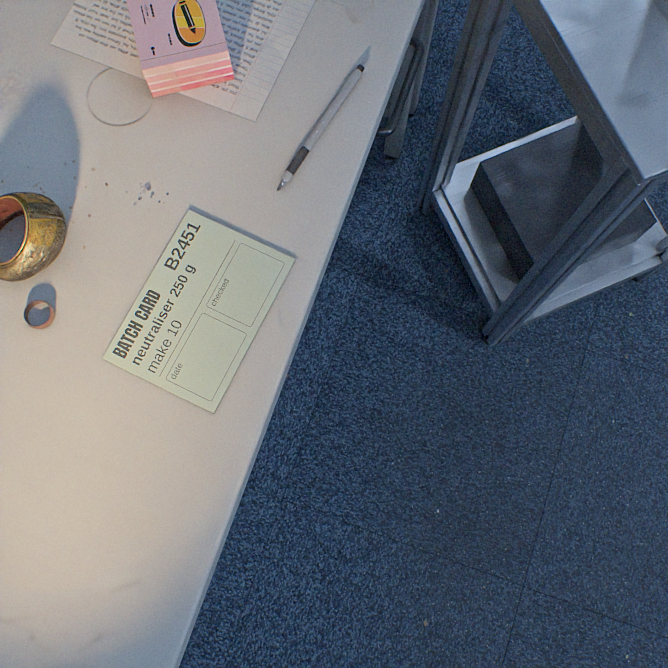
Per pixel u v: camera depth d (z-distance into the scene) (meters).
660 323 1.545
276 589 1.406
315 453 1.473
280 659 1.374
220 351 0.601
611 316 1.548
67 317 0.611
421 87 1.687
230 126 0.657
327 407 1.496
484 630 1.389
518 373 1.516
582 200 1.344
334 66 0.673
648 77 0.793
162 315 0.609
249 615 1.394
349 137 0.654
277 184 0.642
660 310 1.552
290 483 1.457
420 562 1.420
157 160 0.648
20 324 0.609
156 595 0.555
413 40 0.794
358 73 0.662
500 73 1.697
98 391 0.595
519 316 1.292
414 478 1.461
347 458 1.470
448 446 1.477
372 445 1.477
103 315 0.611
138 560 0.561
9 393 0.594
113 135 0.654
